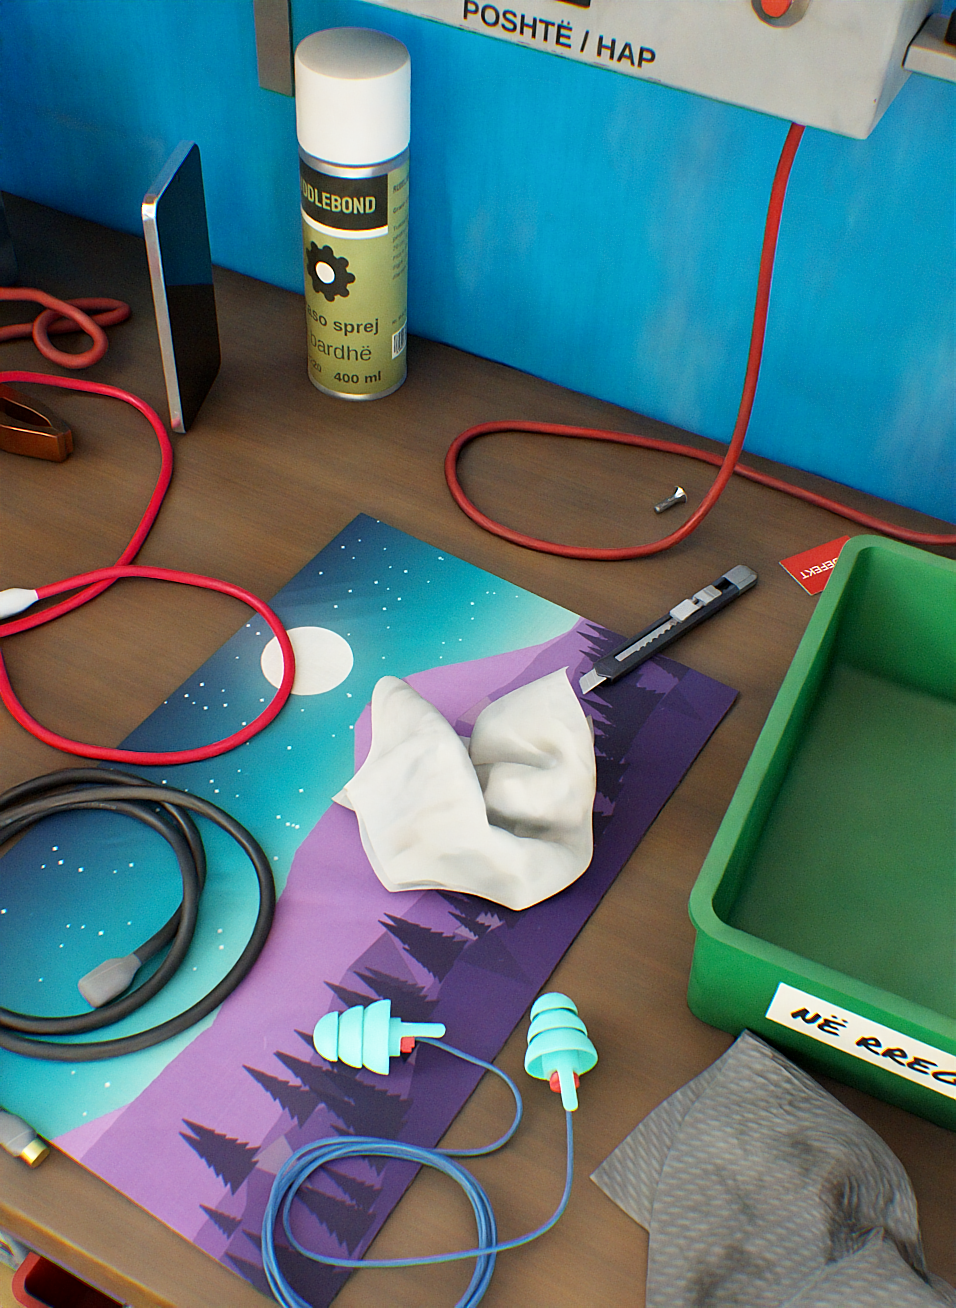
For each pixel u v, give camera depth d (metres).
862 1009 0.554
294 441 0.881
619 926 0.660
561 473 0.873
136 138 0.970
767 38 0.609
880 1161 0.561
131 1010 0.613
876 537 0.715
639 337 0.883
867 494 0.873
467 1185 0.562
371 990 0.629
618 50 0.645
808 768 0.722
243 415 0.896
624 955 0.650
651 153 0.795
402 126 0.787
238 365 0.930
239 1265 0.548
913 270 0.768
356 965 0.637
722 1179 0.573
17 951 0.634
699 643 0.782
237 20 0.866
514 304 0.912
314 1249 0.553
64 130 0.996
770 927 0.659
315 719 0.731
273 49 0.863
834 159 0.747
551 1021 0.594
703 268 0.829
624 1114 0.599
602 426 0.905
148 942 0.628
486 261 0.899
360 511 0.841
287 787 0.701
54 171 1.029
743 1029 0.611
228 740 0.711
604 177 0.819
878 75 0.598
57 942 0.638
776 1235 0.555
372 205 0.808
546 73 0.793
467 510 0.838
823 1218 0.558
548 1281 0.552
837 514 0.859
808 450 0.880
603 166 0.815
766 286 0.740
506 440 0.892
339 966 0.636
